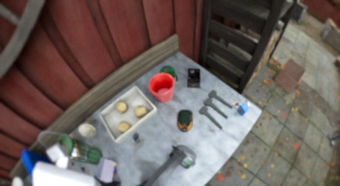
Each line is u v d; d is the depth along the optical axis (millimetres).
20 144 257
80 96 494
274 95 1609
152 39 646
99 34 438
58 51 328
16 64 198
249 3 766
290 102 1539
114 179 409
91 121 530
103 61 506
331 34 2388
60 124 430
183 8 658
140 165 455
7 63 137
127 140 512
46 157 380
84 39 385
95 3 350
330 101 1505
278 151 1184
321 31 3033
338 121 1267
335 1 2856
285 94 1616
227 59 906
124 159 464
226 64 1025
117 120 560
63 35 310
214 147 503
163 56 746
